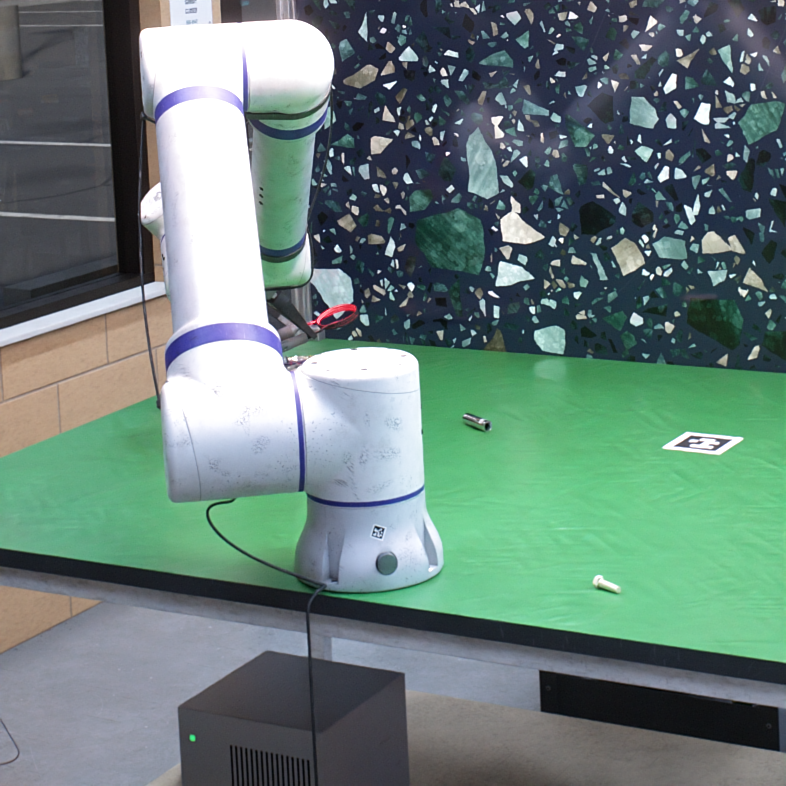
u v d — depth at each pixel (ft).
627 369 12.566
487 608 8.579
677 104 12.466
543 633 8.340
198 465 8.732
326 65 10.197
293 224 11.256
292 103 10.198
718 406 11.608
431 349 13.345
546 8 12.828
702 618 8.350
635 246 12.679
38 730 15.067
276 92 10.119
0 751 14.727
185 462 8.721
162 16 18.487
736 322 12.405
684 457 10.637
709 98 12.365
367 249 13.600
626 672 8.214
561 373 12.543
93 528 9.912
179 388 8.885
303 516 9.945
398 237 13.479
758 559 9.026
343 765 11.151
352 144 13.585
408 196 13.416
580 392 12.064
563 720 12.965
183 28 10.156
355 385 8.830
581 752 12.481
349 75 13.551
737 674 7.950
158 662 16.285
